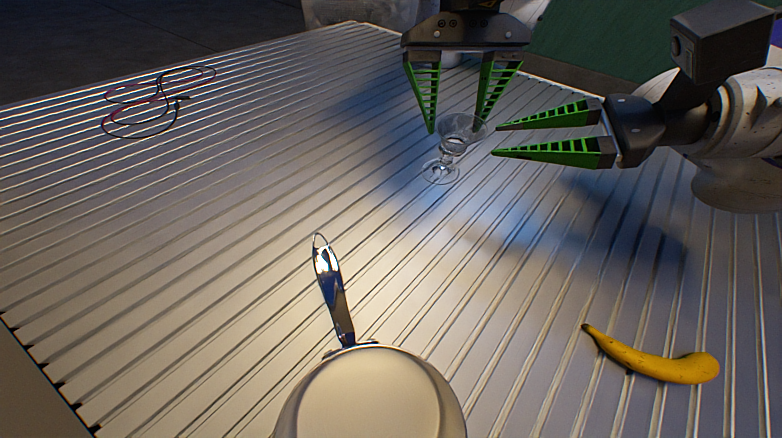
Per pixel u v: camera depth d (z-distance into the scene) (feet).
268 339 1.083
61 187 1.468
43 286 1.139
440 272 1.334
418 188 1.689
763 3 5.103
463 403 1.002
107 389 0.942
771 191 0.935
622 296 1.340
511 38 0.866
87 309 1.105
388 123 2.112
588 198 1.767
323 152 1.830
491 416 0.984
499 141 2.083
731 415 1.053
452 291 1.277
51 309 1.111
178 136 1.810
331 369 1.028
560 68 7.641
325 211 1.514
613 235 1.625
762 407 1.088
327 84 2.419
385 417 0.950
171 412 0.917
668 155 2.157
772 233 1.698
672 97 0.756
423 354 1.127
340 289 0.957
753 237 1.688
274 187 1.595
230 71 2.427
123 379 0.963
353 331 0.935
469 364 1.086
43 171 1.527
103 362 0.990
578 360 1.130
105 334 1.046
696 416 1.040
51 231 1.322
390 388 1.006
